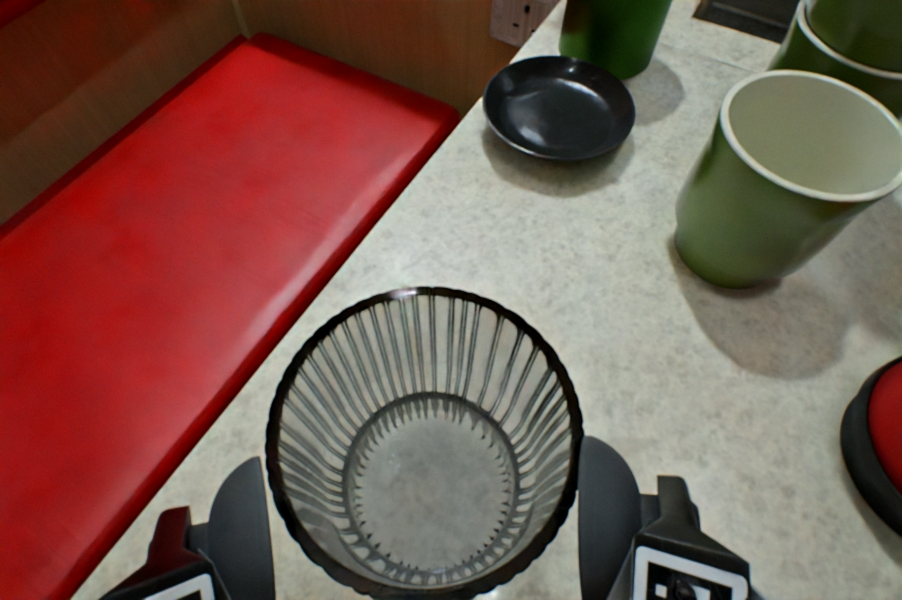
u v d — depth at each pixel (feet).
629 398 0.788
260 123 2.405
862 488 0.705
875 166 0.716
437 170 1.020
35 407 1.751
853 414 0.711
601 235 0.937
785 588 0.659
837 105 0.751
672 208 0.965
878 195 0.636
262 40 2.714
